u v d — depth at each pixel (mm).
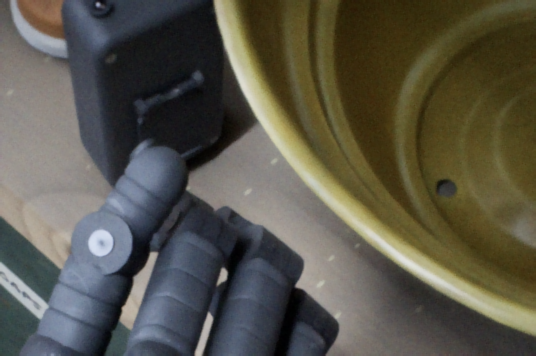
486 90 572
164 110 509
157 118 511
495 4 580
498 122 557
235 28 427
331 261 540
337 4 506
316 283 535
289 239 545
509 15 581
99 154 533
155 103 501
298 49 482
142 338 319
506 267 533
